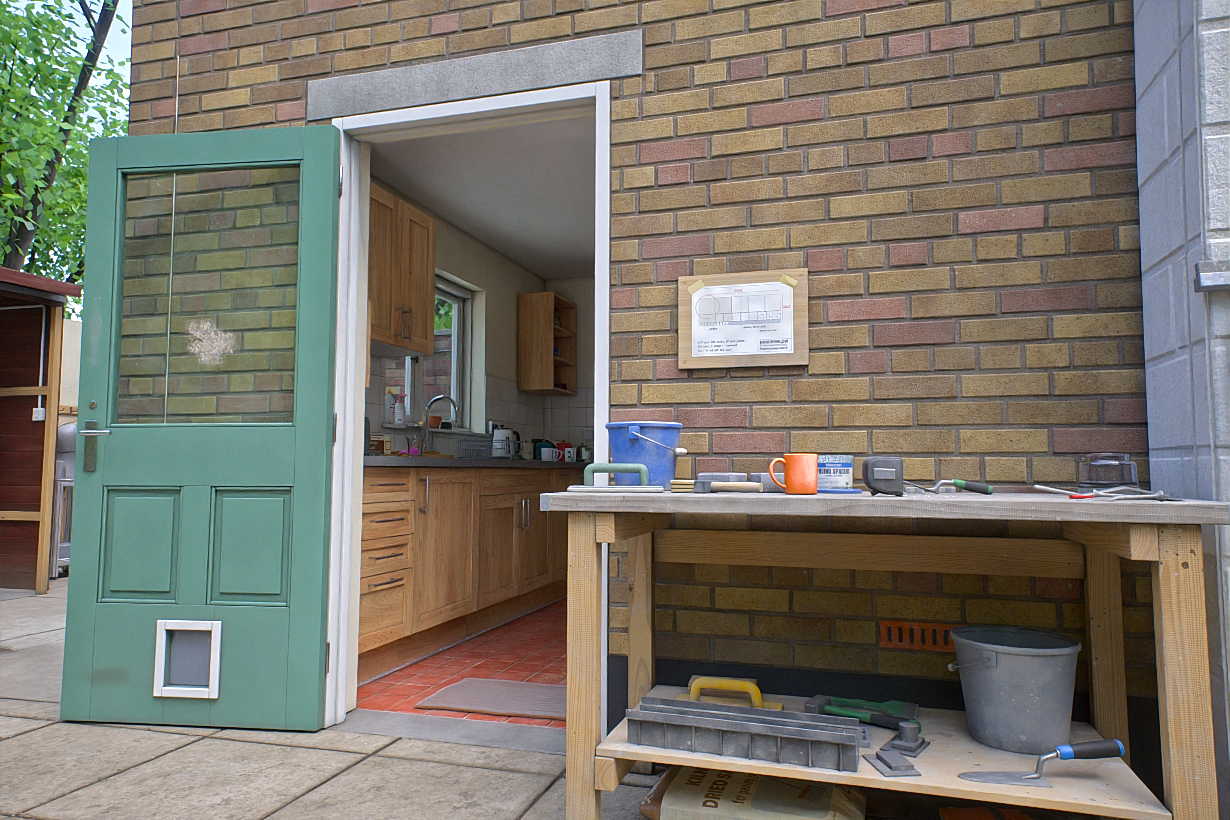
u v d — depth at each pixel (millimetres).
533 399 6294
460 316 5527
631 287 2507
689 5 2509
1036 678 1785
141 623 2774
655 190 2503
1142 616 2053
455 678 3344
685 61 2501
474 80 2709
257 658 2701
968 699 1895
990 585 2156
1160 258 1960
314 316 2756
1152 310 2016
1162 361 1970
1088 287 2139
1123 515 1537
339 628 2769
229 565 2746
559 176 4272
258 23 2990
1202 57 1748
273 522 2733
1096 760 1770
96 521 2826
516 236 5368
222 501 2775
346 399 2824
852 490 2006
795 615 2298
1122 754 1638
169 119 3082
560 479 5243
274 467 2740
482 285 5497
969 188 2239
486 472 4196
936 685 2178
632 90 2548
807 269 2340
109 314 2875
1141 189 2099
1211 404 1701
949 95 2270
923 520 2214
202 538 2762
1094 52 2173
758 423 2361
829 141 2359
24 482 5801
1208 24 1752
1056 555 2057
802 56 2402
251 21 2998
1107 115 2153
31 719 2837
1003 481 2165
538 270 6277
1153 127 1998
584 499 1847
